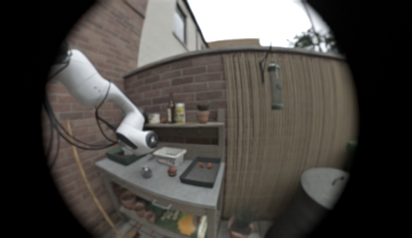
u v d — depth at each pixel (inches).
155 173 25.99
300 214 13.50
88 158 25.77
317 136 24.03
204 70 32.65
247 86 29.05
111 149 33.44
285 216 18.11
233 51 29.49
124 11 32.06
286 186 27.81
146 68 38.74
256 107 28.98
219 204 33.99
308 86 23.11
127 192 35.73
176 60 34.88
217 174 24.67
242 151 32.11
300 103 25.24
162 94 37.65
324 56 19.74
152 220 26.77
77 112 22.98
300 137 25.60
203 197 17.47
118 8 28.39
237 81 29.66
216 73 31.82
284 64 24.83
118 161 28.75
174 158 28.54
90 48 23.63
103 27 25.65
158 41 64.94
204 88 33.29
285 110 27.12
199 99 34.10
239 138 31.12
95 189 25.50
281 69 25.36
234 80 29.90
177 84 35.59
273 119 27.86
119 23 32.15
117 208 29.34
